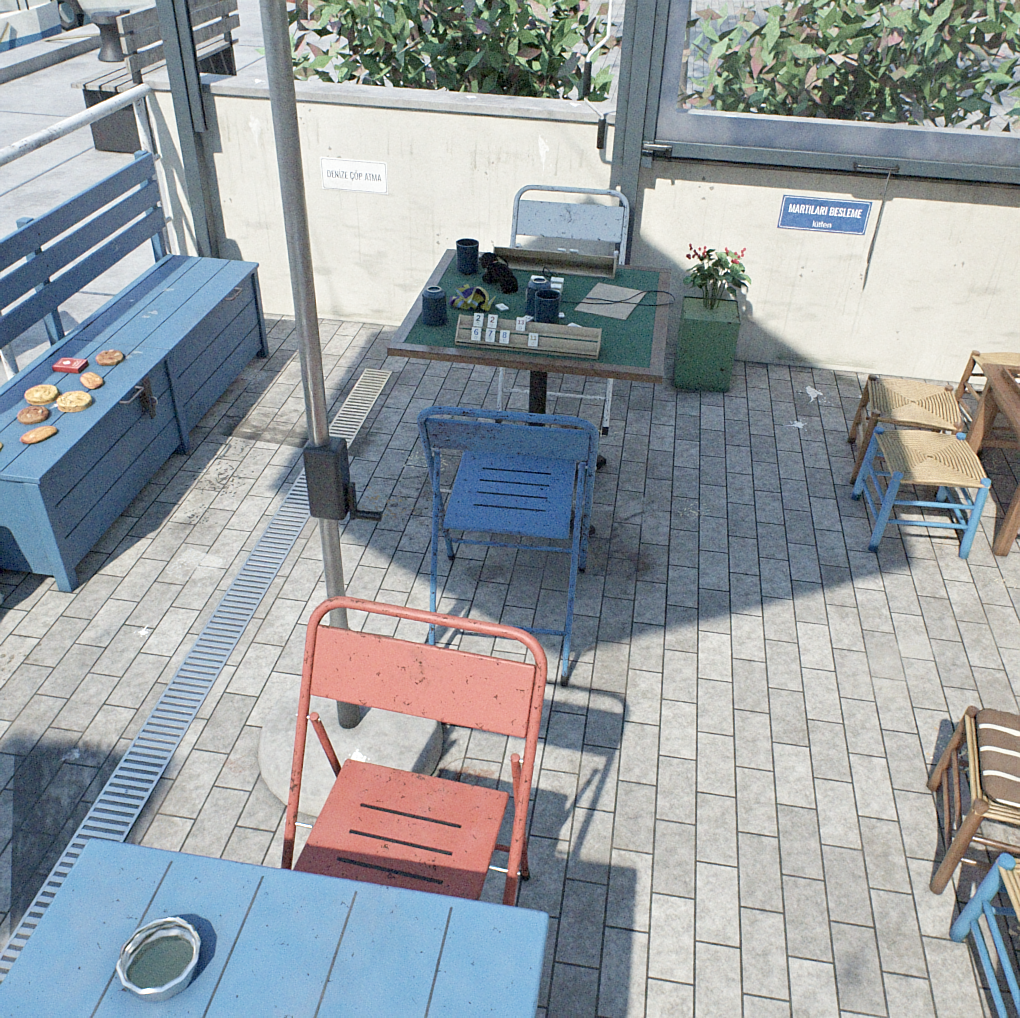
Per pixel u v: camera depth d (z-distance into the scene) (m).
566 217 3.710
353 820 1.803
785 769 2.494
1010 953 2.104
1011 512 3.167
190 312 3.619
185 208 4.383
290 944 1.309
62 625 2.837
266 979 1.268
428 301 2.853
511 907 1.365
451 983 1.272
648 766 2.487
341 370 4.182
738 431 3.876
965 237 3.925
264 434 3.734
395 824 1.799
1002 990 2.036
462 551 3.185
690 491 3.516
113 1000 1.240
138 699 2.614
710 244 4.104
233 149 4.189
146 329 3.490
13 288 3.095
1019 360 3.817
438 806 1.835
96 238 3.521
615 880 2.217
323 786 2.314
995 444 3.602
